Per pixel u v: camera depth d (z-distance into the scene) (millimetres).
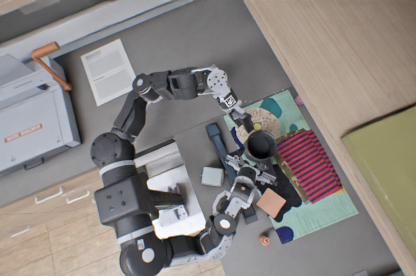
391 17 420
